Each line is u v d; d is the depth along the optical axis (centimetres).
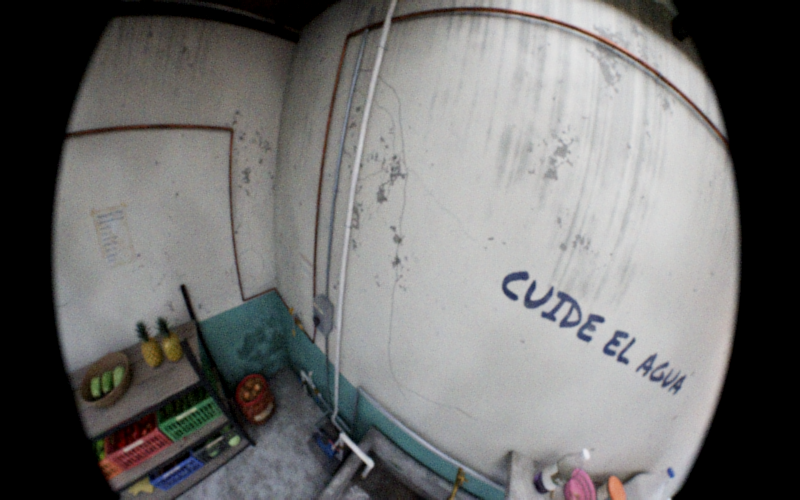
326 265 82.2
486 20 27.7
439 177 46.0
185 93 35.5
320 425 133.4
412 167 49.8
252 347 123.1
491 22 27.2
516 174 35.0
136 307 31.6
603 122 19.0
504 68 29.9
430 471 69.5
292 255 103.8
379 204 58.6
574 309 30.5
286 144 89.8
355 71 51.9
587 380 27.9
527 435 40.0
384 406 79.9
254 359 126.9
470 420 52.8
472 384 50.4
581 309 29.3
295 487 78.0
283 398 140.1
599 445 22.1
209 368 75.7
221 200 76.2
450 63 36.8
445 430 60.4
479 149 38.7
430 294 53.9
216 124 58.0
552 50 21.4
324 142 66.3
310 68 68.2
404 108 47.2
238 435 78.0
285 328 146.5
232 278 96.0
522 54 26.1
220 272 86.3
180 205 52.8
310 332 110.2
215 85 48.0
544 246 33.8
